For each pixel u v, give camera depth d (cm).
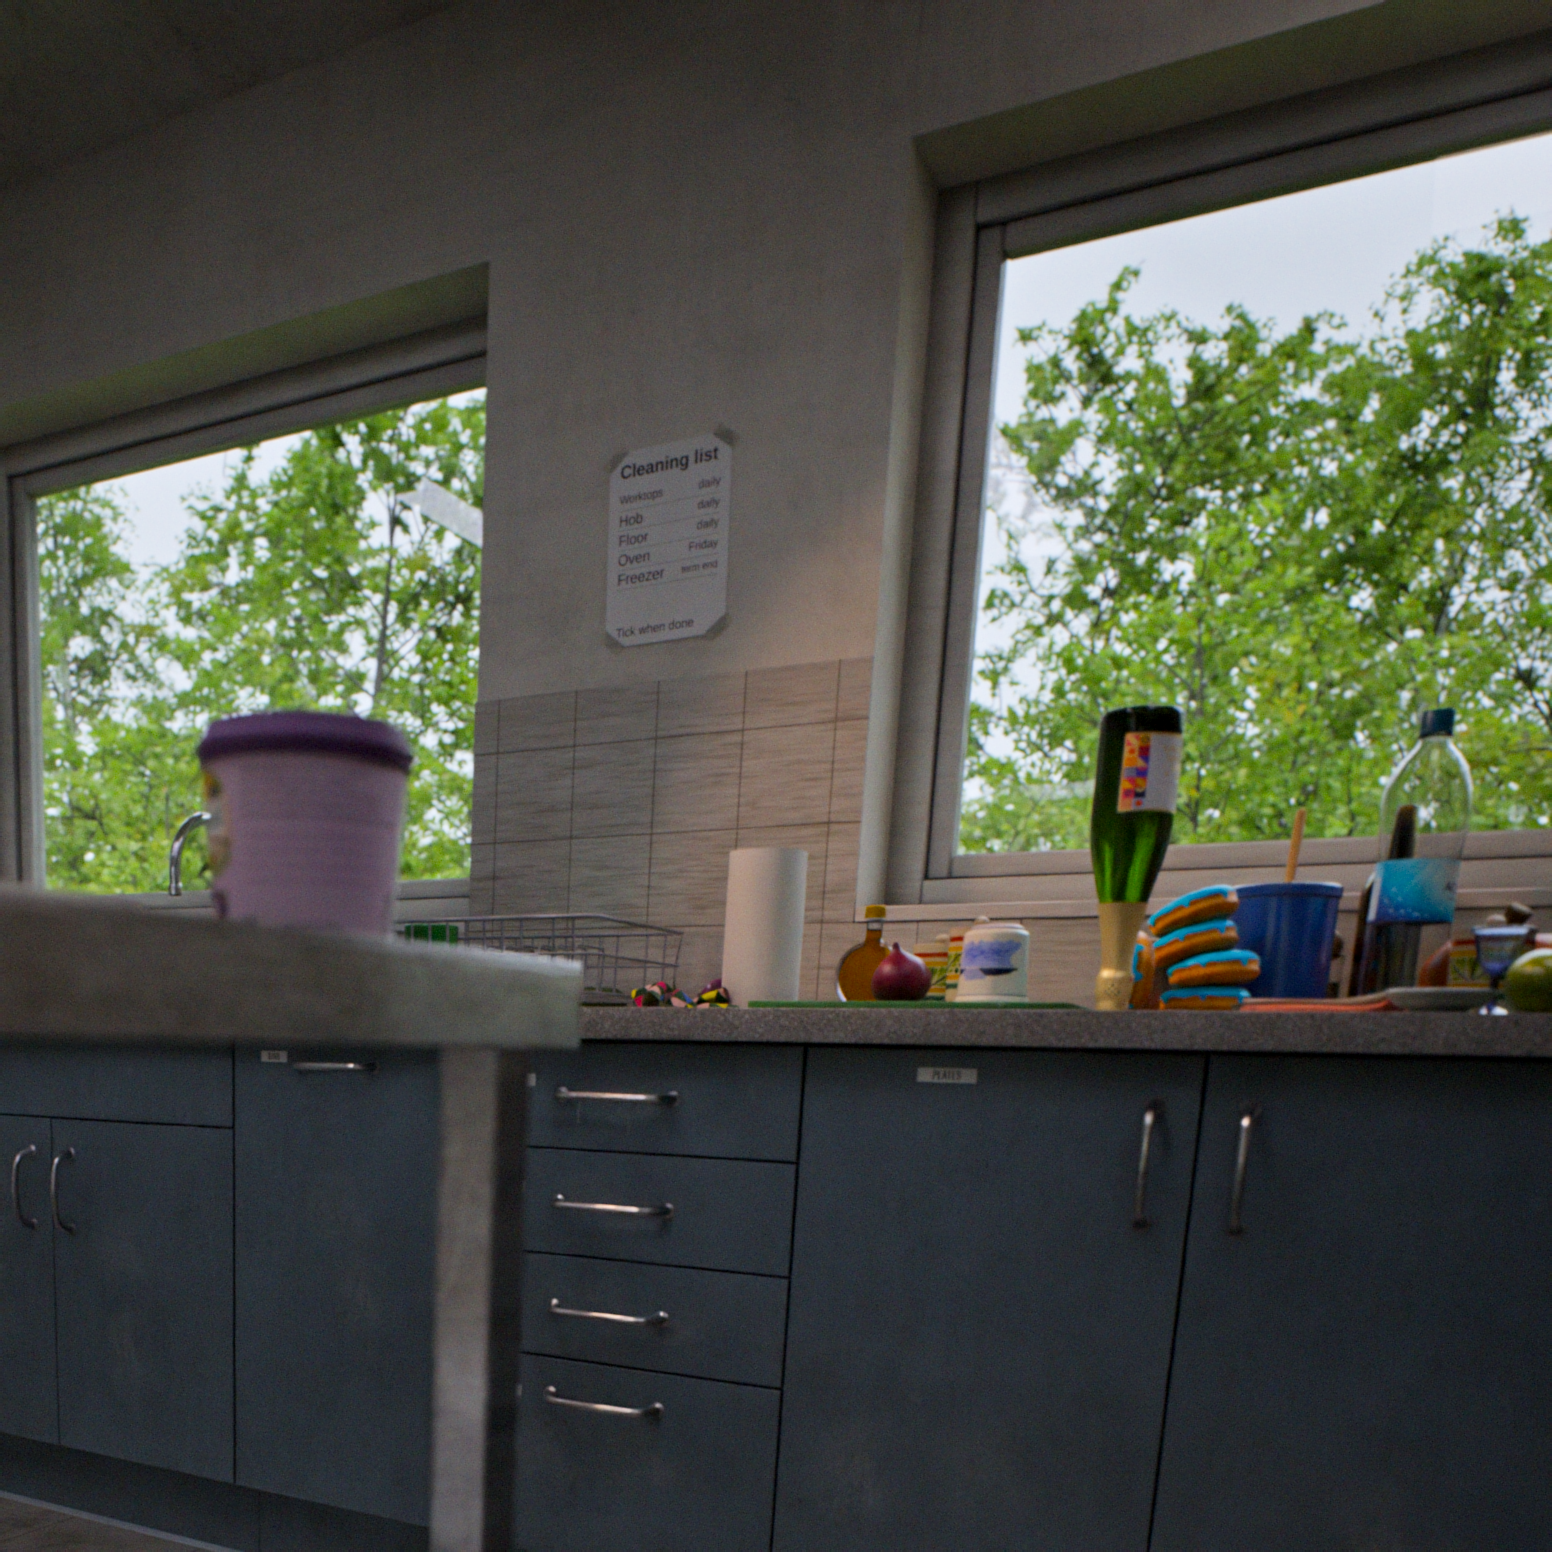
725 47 223.3
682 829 244.3
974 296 225.9
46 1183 254.2
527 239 244.0
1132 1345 166.8
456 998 69.5
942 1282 176.9
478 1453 80.2
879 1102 177.6
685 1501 199.1
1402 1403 153.8
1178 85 198.8
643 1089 193.4
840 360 221.4
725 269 228.2
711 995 214.6
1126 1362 167.4
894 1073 176.2
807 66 217.6
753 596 233.4
